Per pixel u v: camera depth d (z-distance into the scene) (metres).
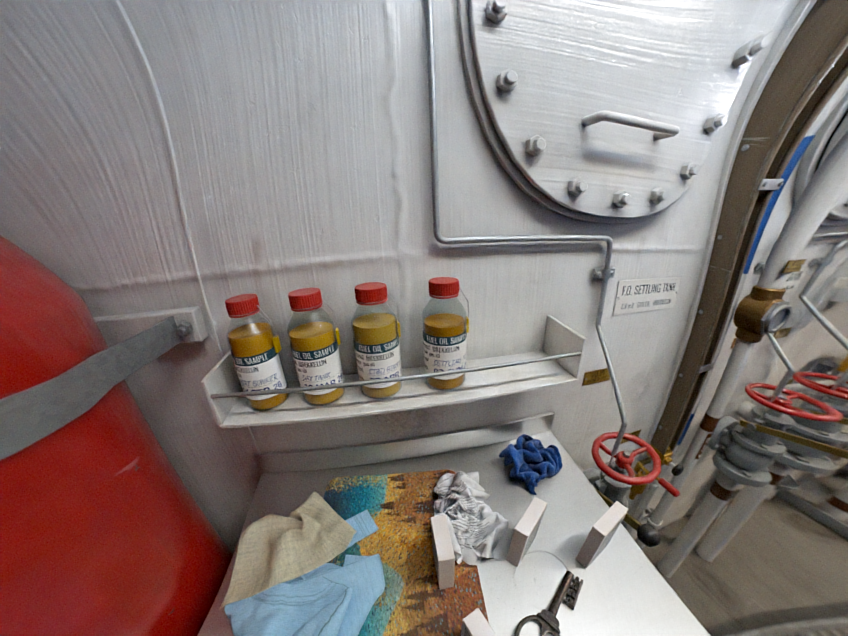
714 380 0.708
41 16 0.254
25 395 0.185
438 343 0.388
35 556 0.192
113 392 0.263
